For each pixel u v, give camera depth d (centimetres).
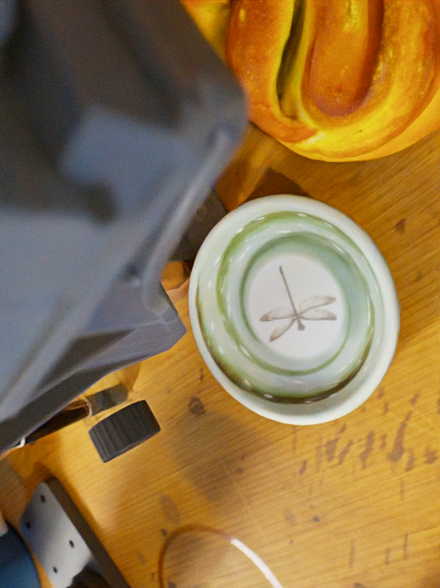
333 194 19.9
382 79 14.6
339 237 18.6
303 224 19.5
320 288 20.0
